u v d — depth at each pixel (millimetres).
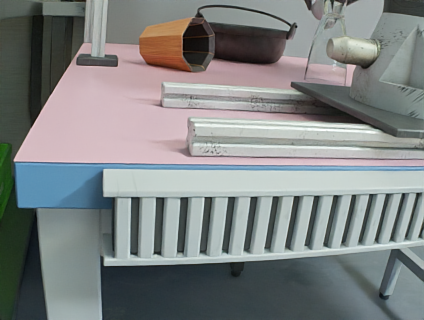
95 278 271
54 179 234
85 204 243
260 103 405
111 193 212
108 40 1018
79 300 274
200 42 666
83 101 382
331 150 284
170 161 252
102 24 613
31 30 1596
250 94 399
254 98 405
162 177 235
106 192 211
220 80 578
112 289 1403
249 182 240
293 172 263
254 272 1597
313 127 279
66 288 269
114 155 252
